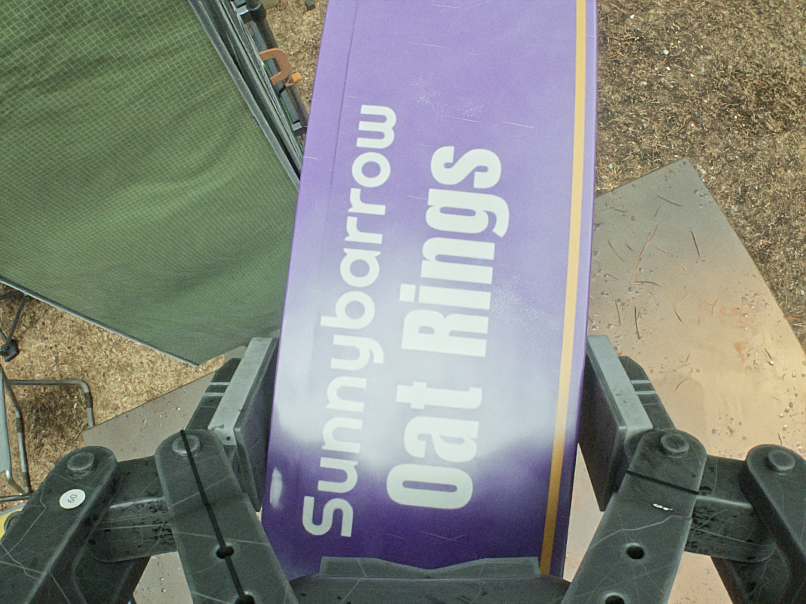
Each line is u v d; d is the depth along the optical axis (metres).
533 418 0.122
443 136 0.129
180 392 0.691
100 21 0.327
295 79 1.046
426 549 0.119
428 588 0.075
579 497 0.615
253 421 0.114
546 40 0.132
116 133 0.420
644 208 0.701
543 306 0.124
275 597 0.067
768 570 0.091
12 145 0.375
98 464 0.095
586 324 0.124
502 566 0.079
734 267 0.668
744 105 1.799
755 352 0.637
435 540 0.119
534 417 0.122
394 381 0.123
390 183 0.128
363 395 0.123
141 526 0.096
